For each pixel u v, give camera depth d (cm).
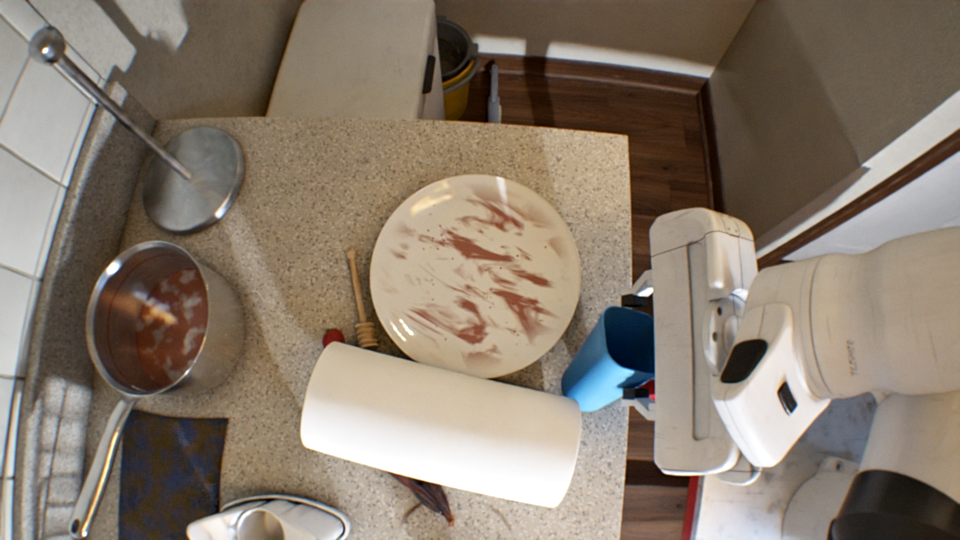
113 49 50.3
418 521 46.2
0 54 33.5
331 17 96.1
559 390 49.5
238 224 55.1
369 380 40.2
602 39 146.6
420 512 46.5
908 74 63.8
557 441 38.7
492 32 149.5
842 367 22.4
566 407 41.2
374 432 38.8
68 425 45.4
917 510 16.6
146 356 50.6
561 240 50.7
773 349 24.2
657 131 159.4
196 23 67.3
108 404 49.6
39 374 41.3
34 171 41.1
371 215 54.9
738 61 132.9
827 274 23.8
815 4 90.3
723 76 144.1
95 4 45.2
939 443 18.2
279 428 48.9
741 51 130.5
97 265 50.7
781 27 106.6
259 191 56.2
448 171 56.1
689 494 60.3
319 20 96.0
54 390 43.5
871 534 18.3
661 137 158.8
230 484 47.3
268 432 48.8
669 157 156.7
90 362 49.7
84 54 45.5
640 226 150.4
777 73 110.7
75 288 47.0
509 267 51.1
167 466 47.5
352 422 38.9
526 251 51.5
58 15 39.9
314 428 39.2
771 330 25.1
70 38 42.6
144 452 47.9
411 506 46.7
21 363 40.5
